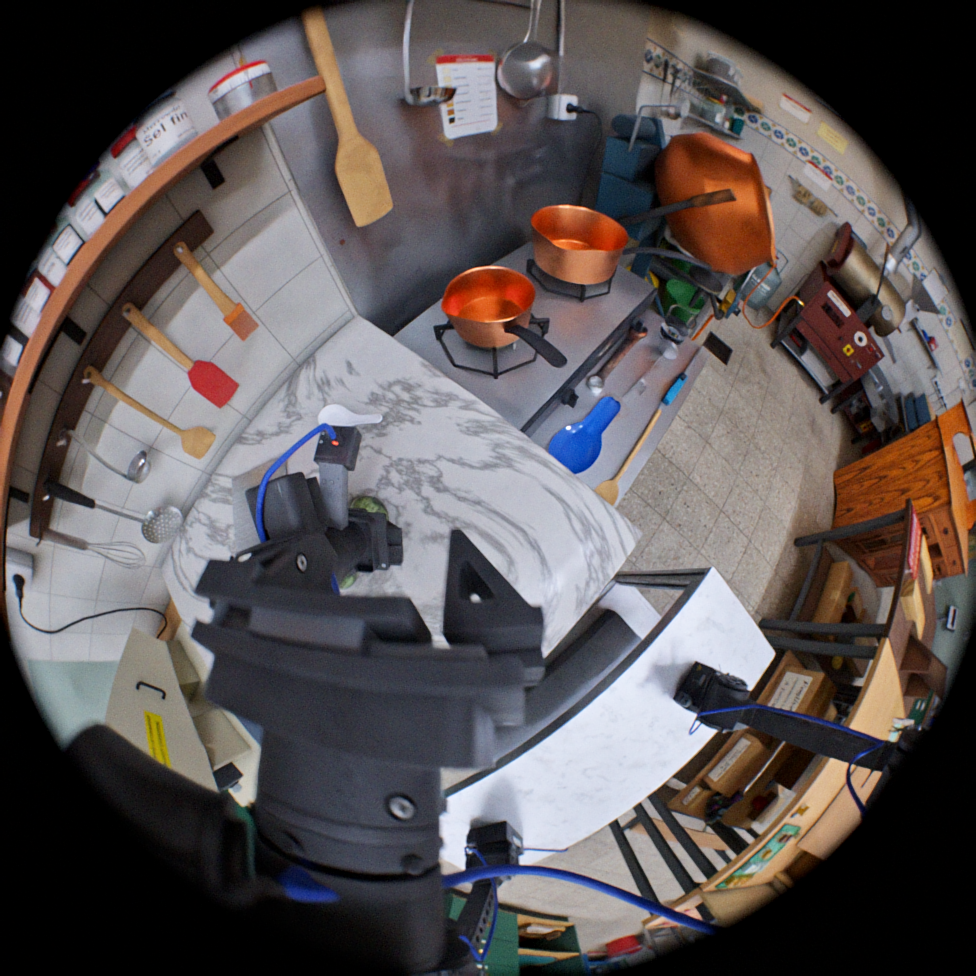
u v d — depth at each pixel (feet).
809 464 4.318
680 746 1.409
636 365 2.249
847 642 2.268
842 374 3.605
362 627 0.229
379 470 1.536
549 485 1.483
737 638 1.607
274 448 1.605
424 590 1.376
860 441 4.376
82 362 0.392
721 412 4.673
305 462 1.569
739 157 0.863
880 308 1.733
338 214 1.166
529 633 0.304
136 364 0.736
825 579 2.924
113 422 0.733
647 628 3.398
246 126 0.211
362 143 0.759
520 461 1.519
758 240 1.317
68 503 0.521
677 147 1.123
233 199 0.639
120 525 0.973
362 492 1.510
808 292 3.486
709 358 4.993
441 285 2.290
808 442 4.446
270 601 0.237
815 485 4.188
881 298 1.574
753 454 4.437
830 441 4.431
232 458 1.608
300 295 1.403
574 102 1.093
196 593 0.241
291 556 0.341
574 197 2.441
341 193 1.063
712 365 4.947
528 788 1.411
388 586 1.385
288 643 0.223
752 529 4.090
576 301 2.101
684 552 4.088
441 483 1.506
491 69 0.676
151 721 0.575
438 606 1.355
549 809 1.336
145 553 1.247
